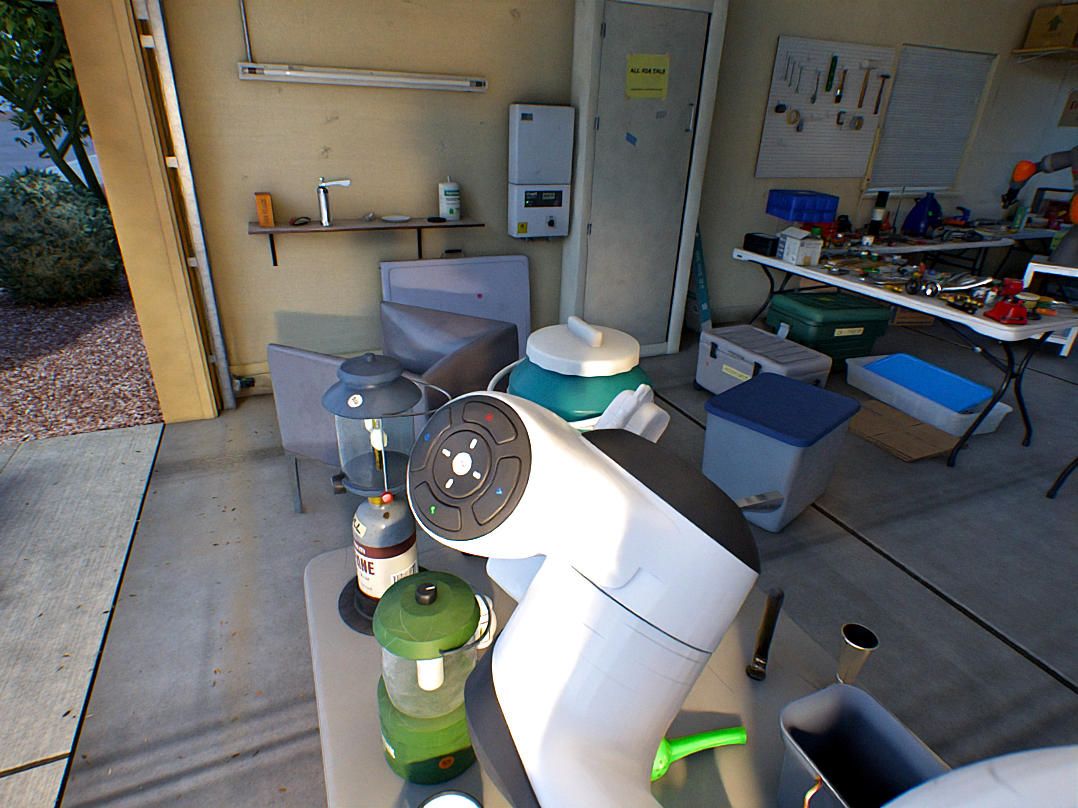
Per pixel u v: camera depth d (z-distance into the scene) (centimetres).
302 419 219.4
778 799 71.9
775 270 503.1
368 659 89.9
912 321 509.8
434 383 193.9
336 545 227.2
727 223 464.4
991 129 536.8
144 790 143.6
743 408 243.3
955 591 215.6
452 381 203.7
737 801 72.8
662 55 339.1
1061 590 217.9
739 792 73.8
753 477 240.6
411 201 339.4
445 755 71.3
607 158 350.9
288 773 148.4
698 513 27.4
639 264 388.9
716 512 27.7
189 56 275.2
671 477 28.6
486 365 224.6
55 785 144.0
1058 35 485.7
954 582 219.9
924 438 317.4
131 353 394.9
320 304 342.4
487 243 366.8
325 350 354.1
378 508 91.6
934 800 12.0
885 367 383.4
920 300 294.8
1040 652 191.3
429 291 353.3
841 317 377.2
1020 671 184.2
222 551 222.0
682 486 28.2
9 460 274.0
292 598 201.8
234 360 336.2
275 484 263.0
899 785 66.0
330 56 296.5
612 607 27.1
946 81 499.8
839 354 395.6
